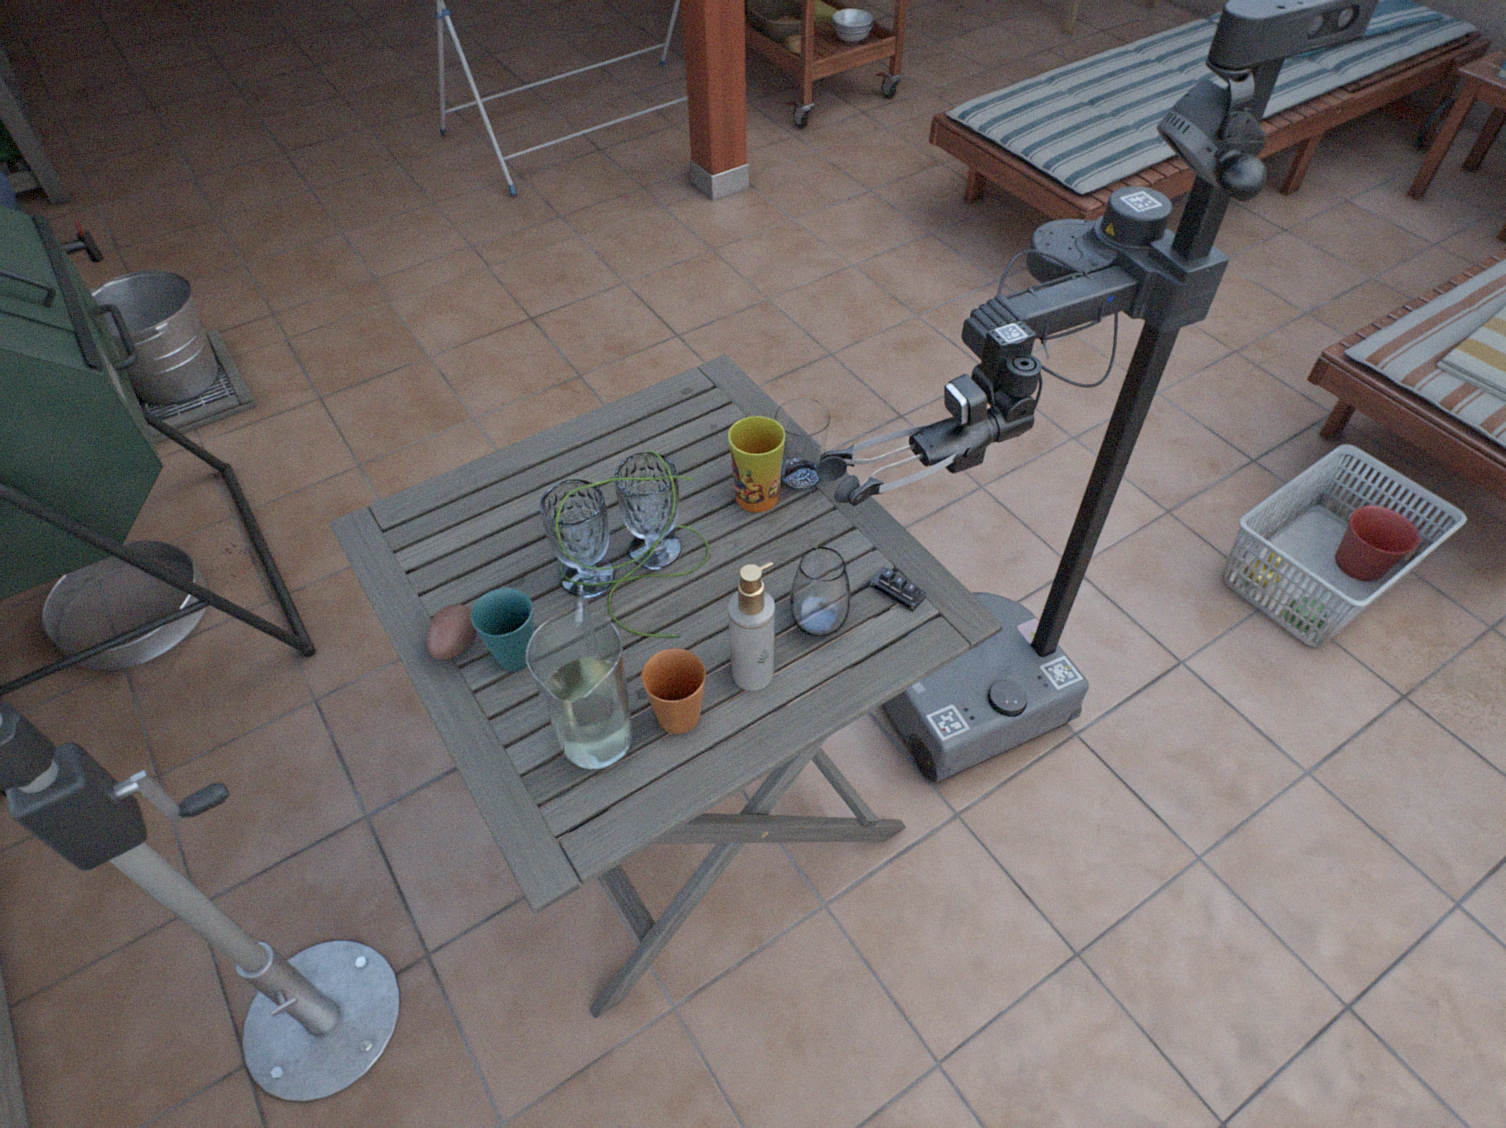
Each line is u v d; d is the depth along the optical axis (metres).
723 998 1.719
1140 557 2.349
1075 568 1.767
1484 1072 1.633
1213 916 1.802
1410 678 2.125
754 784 1.980
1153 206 1.326
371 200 3.409
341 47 4.198
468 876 1.864
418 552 1.432
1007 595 2.280
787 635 1.332
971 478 2.523
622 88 3.929
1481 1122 1.586
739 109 3.208
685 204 3.373
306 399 2.744
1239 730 2.048
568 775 1.201
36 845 1.912
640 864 1.876
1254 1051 1.657
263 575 2.340
